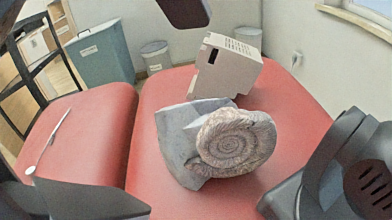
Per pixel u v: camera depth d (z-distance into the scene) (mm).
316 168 85
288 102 238
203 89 241
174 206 145
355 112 62
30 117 1198
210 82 231
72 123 265
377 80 440
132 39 1401
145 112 270
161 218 136
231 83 227
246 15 1415
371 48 435
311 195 92
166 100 280
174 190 159
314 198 89
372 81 472
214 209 138
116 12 1204
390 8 317
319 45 800
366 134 51
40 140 234
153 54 1246
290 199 98
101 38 965
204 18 73
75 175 177
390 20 343
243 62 204
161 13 1299
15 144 866
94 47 990
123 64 1217
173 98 281
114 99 317
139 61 1558
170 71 362
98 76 1149
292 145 179
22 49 1111
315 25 778
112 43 1024
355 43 525
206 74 223
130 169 197
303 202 90
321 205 82
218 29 1478
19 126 987
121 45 1208
